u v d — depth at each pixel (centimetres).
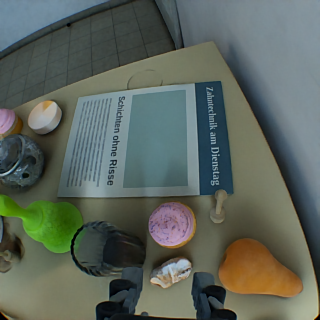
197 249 31.5
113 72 49.4
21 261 35.2
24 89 173.0
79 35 189.3
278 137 40.8
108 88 47.6
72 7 190.0
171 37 162.4
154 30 170.5
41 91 166.3
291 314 24.6
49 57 184.5
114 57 164.8
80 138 43.0
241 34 41.7
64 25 203.8
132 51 163.9
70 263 33.8
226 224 32.2
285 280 24.0
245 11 35.7
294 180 38.3
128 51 164.7
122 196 36.6
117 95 45.7
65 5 185.8
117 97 45.5
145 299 29.8
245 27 38.6
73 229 34.5
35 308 31.1
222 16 47.9
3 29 182.6
